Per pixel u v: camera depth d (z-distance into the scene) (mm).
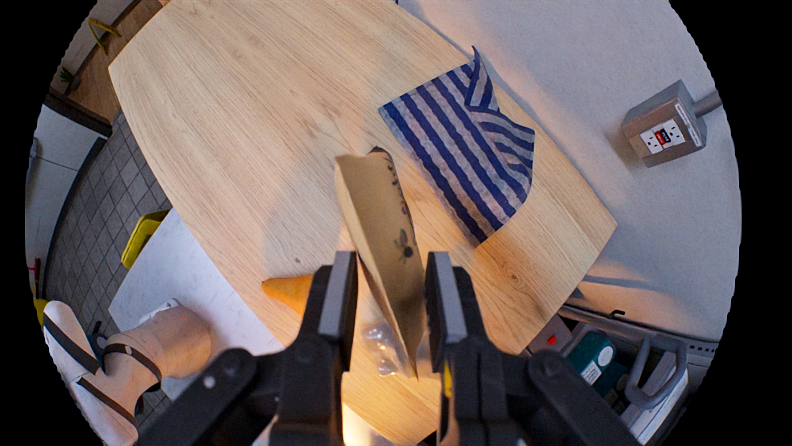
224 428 60
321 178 467
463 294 87
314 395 55
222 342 534
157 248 550
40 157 785
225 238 456
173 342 430
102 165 1383
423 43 493
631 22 194
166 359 394
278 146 471
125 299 536
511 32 374
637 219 417
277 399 62
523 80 439
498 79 490
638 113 258
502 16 360
